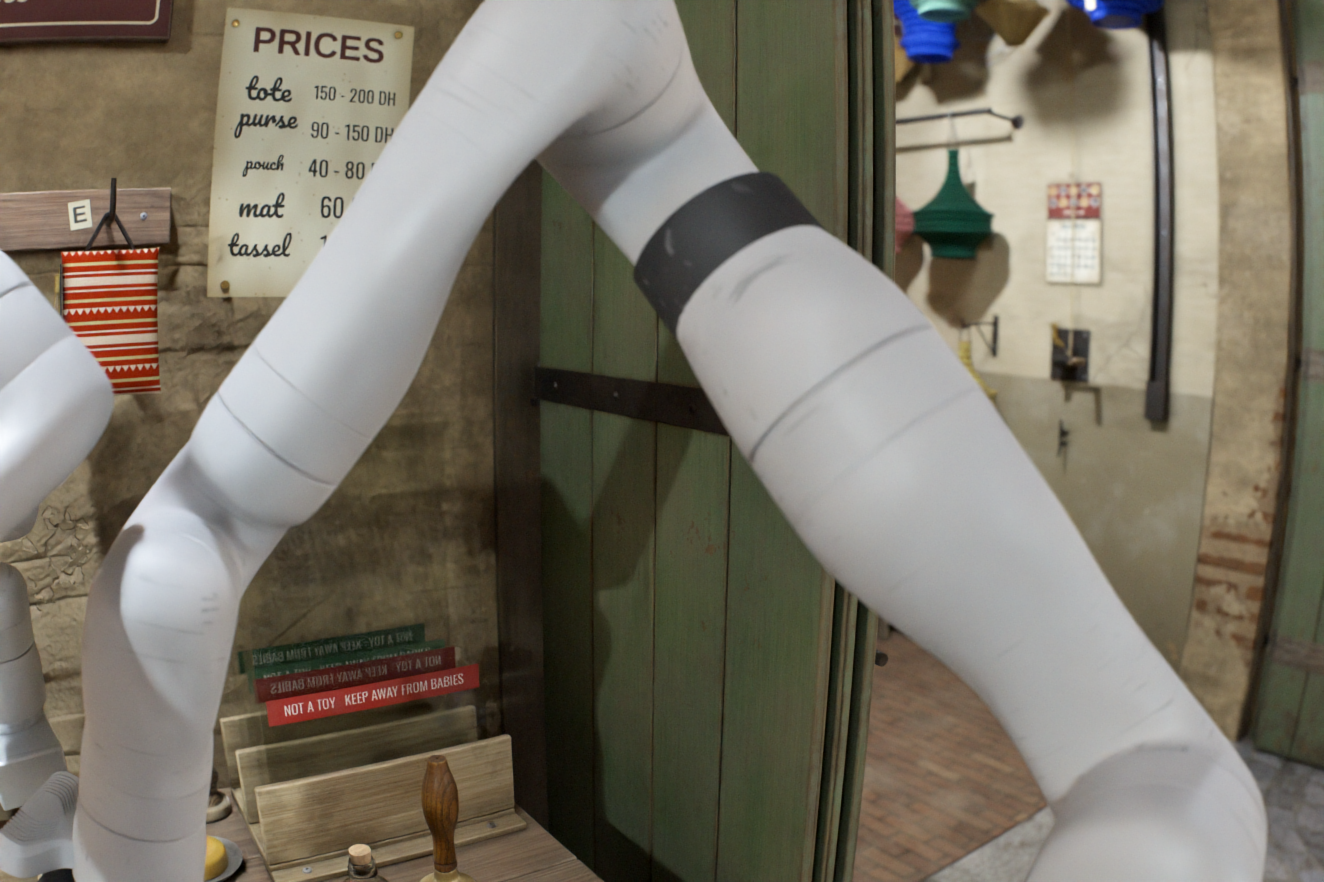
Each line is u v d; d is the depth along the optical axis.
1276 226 2.348
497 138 0.373
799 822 0.684
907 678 3.239
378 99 0.860
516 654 1.023
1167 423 2.723
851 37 0.610
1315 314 2.258
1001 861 2.057
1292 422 2.412
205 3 0.751
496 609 1.012
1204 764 0.308
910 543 0.331
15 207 0.667
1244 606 2.534
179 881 0.410
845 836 0.710
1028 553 0.333
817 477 0.342
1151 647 0.342
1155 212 2.655
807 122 0.623
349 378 0.386
